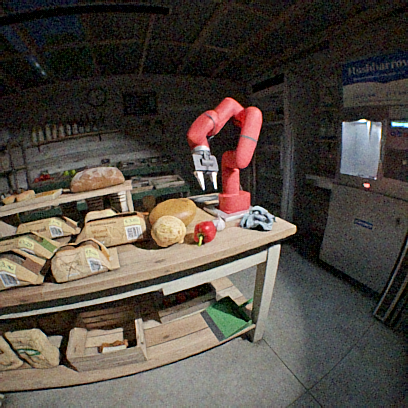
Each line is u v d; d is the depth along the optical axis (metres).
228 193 0.854
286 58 1.926
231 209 0.855
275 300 1.304
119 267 0.496
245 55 2.086
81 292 0.439
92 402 0.615
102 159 2.328
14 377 0.504
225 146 3.148
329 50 1.370
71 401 0.592
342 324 0.965
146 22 1.302
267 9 1.159
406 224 0.807
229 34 1.647
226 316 1.002
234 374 0.805
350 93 0.987
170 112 2.612
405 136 0.727
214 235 0.619
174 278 0.605
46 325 0.809
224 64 2.268
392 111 0.757
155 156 2.653
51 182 1.950
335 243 1.389
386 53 0.636
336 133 1.686
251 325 0.924
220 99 2.835
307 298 1.264
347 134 1.197
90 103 2.095
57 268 0.410
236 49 1.980
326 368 0.721
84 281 0.447
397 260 0.915
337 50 1.291
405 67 0.575
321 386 0.636
